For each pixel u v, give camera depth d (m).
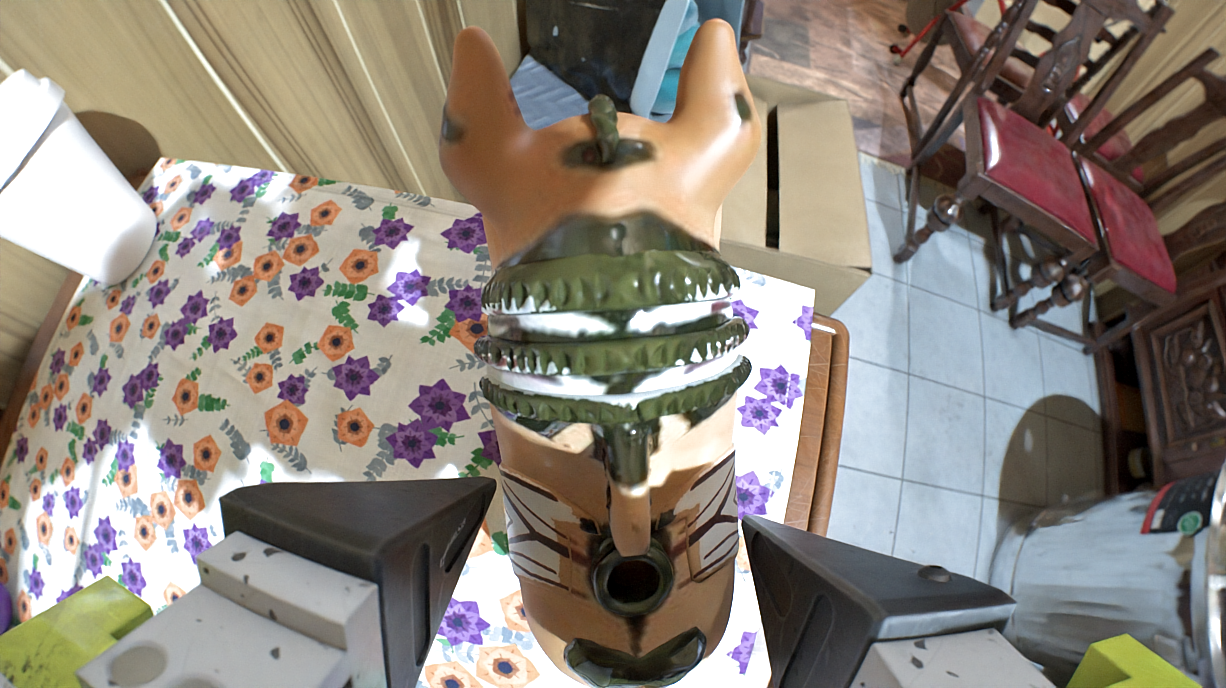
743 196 0.869
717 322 0.074
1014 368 1.106
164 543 0.139
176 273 0.194
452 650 0.133
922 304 1.191
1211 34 0.681
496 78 0.060
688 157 0.067
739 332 0.077
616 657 0.077
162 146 0.264
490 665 0.131
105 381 0.168
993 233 1.240
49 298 0.193
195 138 0.295
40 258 0.181
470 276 0.190
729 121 0.066
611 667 0.076
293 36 0.357
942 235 1.297
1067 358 1.116
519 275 0.068
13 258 0.159
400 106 0.586
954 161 1.439
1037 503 0.938
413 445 0.162
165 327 0.181
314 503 0.054
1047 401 1.059
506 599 0.141
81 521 0.137
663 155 0.066
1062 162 0.825
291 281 0.190
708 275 0.068
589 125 0.066
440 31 0.606
